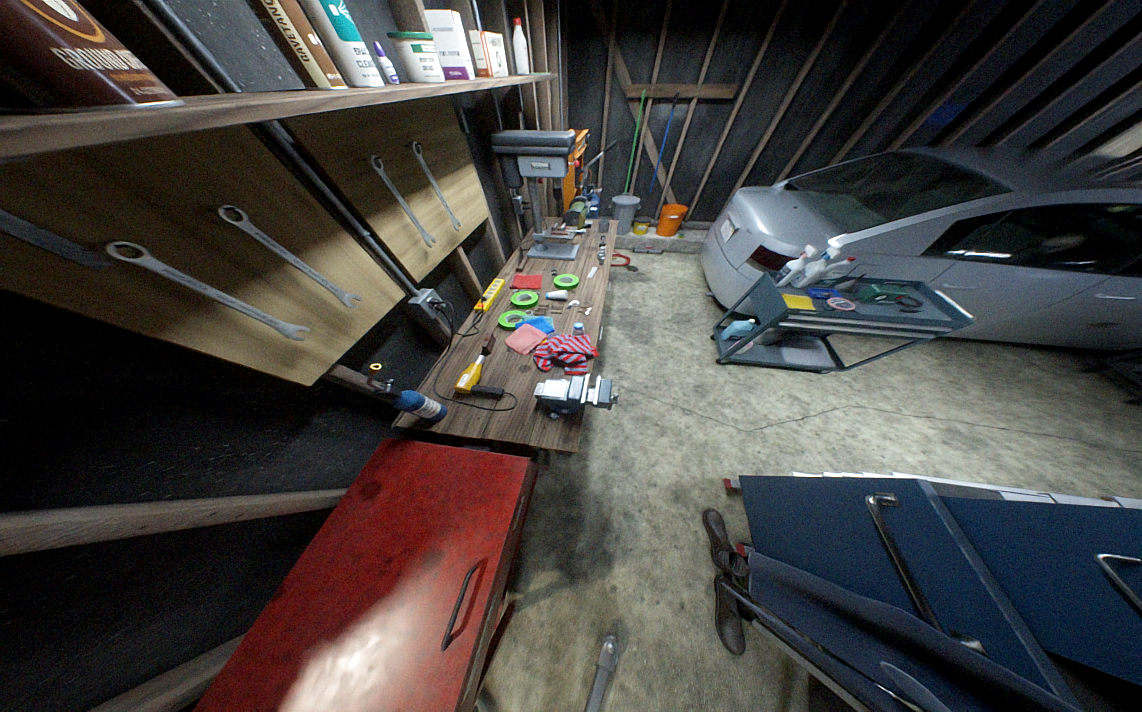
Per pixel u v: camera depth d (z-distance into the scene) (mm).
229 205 393
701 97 2217
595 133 2622
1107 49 1784
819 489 896
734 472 1498
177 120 242
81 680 416
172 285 376
